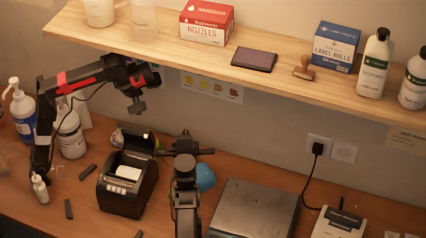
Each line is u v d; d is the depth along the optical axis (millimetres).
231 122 1899
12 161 1954
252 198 1759
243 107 1826
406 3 1339
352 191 1858
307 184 1875
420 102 1323
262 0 1504
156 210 1812
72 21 1610
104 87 2030
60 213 1799
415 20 1361
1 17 1977
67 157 1954
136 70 1650
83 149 1959
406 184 1786
